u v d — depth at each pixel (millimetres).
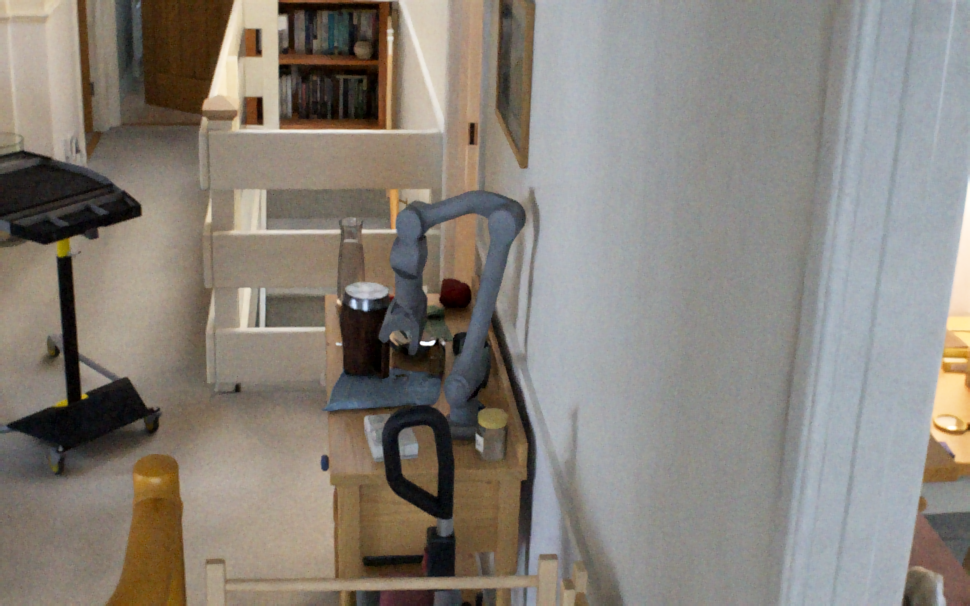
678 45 1682
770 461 1355
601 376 2153
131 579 1915
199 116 8219
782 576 1275
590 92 2218
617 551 2047
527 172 2875
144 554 1972
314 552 3988
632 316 1941
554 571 2068
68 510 4130
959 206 1147
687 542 1661
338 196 7248
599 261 2161
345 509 2780
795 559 1253
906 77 1089
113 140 7693
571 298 2398
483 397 3068
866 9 1080
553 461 2534
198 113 8213
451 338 3348
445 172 4527
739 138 1445
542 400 2710
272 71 7087
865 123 1110
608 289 2097
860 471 1204
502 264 2758
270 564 3921
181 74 8195
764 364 1371
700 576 1605
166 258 6069
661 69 1766
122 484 4285
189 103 8226
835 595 1249
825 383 1188
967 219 3662
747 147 1419
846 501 1222
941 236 1149
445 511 2326
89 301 5593
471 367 2852
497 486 2827
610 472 2092
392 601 3222
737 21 1447
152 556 1973
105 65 7770
